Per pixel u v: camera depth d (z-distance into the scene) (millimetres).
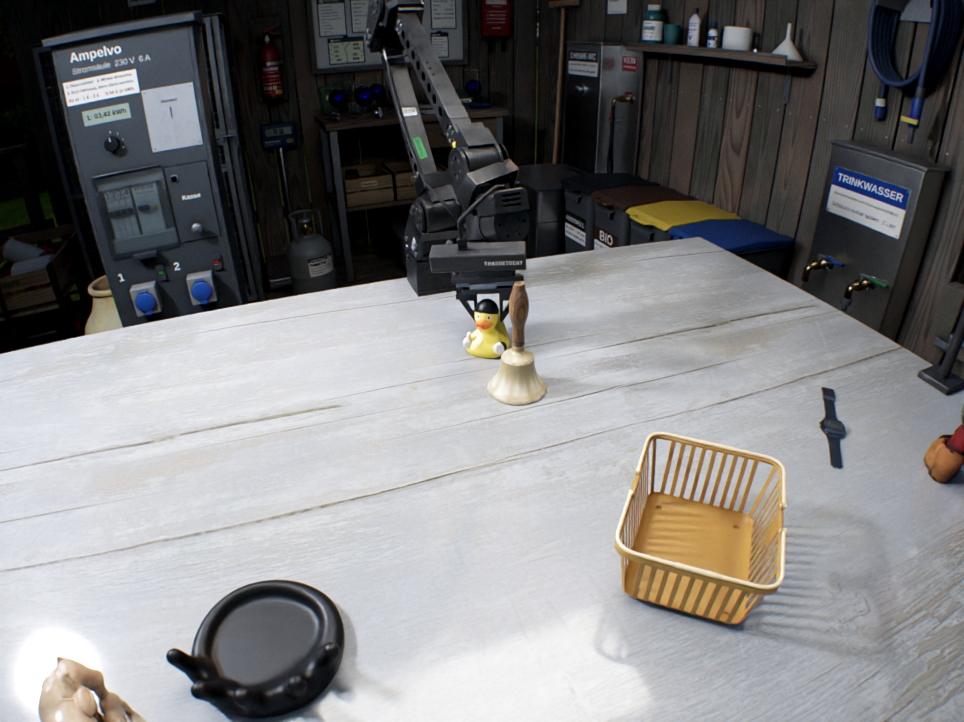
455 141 821
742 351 864
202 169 1459
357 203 3042
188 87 1342
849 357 843
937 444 600
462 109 833
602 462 652
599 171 2943
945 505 554
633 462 650
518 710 403
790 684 402
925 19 1273
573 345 888
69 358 884
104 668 415
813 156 1807
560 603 489
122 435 701
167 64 1294
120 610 469
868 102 1541
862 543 522
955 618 429
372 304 1030
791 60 1634
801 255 1968
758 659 426
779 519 460
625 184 2494
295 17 2855
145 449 676
